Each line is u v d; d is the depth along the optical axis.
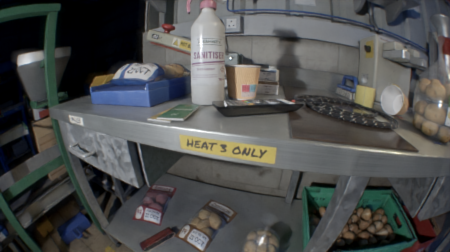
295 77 0.748
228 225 0.787
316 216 0.678
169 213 0.844
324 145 0.177
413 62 0.300
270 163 0.204
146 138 0.256
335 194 0.248
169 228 0.703
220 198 0.984
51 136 0.619
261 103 0.284
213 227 0.732
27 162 0.434
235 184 1.102
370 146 0.162
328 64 0.707
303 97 0.458
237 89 0.389
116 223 0.708
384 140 0.172
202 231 0.678
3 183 0.244
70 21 6.281
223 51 0.329
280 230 0.739
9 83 2.839
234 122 0.248
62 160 0.585
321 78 0.708
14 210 0.278
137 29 7.398
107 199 1.099
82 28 7.395
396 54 0.328
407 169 0.141
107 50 8.541
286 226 0.759
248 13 0.816
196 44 0.308
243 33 0.758
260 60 0.809
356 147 0.166
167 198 0.917
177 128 0.230
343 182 0.226
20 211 0.308
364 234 0.496
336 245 0.506
